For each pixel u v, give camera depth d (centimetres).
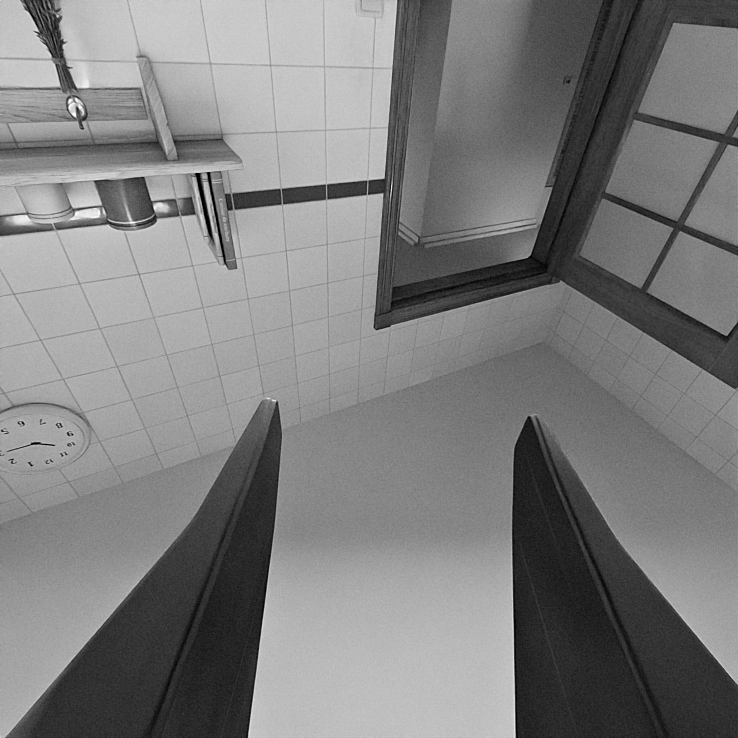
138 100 98.4
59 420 135.9
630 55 156.9
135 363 139.7
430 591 145.6
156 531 154.1
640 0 153.5
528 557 8.4
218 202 103.4
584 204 189.2
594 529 6.8
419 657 130.6
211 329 145.7
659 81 152.6
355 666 127.6
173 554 6.0
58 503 158.9
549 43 299.2
